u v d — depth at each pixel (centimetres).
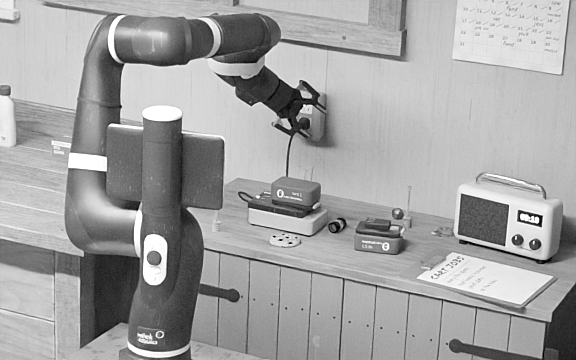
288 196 387.8
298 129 386.3
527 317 354.5
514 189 381.3
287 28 404.9
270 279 380.3
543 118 387.0
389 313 369.1
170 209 324.8
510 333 357.4
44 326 394.2
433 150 402.0
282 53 412.0
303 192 385.8
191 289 332.5
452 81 394.2
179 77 427.4
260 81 374.9
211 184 325.7
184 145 324.0
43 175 416.3
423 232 394.5
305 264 373.7
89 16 433.8
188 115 429.8
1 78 452.6
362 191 414.1
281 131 419.0
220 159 323.7
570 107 383.2
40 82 447.3
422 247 384.5
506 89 388.8
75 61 440.1
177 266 329.7
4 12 441.1
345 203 412.3
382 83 402.4
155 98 432.6
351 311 373.3
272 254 376.7
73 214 336.5
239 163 427.5
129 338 335.2
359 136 409.7
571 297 371.9
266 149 422.6
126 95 436.3
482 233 382.0
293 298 379.1
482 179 386.5
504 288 361.0
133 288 424.8
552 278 368.5
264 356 387.6
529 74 385.1
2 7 443.7
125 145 326.8
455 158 400.1
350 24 397.2
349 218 401.6
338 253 378.1
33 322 395.3
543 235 373.4
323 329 378.1
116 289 416.1
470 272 369.3
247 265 381.8
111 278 412.5
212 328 391.7
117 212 334.1
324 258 374.6
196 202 327.8
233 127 424.9
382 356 373.4
